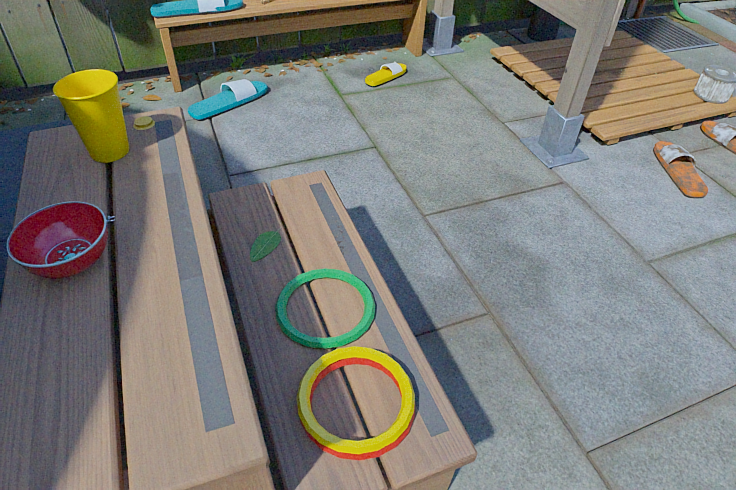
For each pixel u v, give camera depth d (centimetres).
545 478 76.9
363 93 160.2
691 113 149.4
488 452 79.7
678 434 82.2
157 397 45.1
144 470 40.5
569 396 87.0
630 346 94.6
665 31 205.8
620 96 155.2
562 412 85.0
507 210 121.7
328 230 87.6
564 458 79.1
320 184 96.5
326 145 139.0
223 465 41.1
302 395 62.4
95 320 50.9
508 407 85.3
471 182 129.0
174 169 69.0
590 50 117.4
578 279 106.4
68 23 145.2
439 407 64.8
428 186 127.3
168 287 54.3
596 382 89.0
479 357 92.2
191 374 46.9
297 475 58.2
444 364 91.0
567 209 122.6
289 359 69.2
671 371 90.9
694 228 119.1
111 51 154.7
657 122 144.9
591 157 138.7
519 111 155.1
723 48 197.0
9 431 42.3
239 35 158.3
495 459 78.9
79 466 40.5
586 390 87.8
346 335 70.6
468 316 98.9
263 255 82.7
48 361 47.3
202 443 42.3
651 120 145.5
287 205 92.0
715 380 89.7
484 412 84.5
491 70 174.3
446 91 162.7
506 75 172.0
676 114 148.6
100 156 68.9
